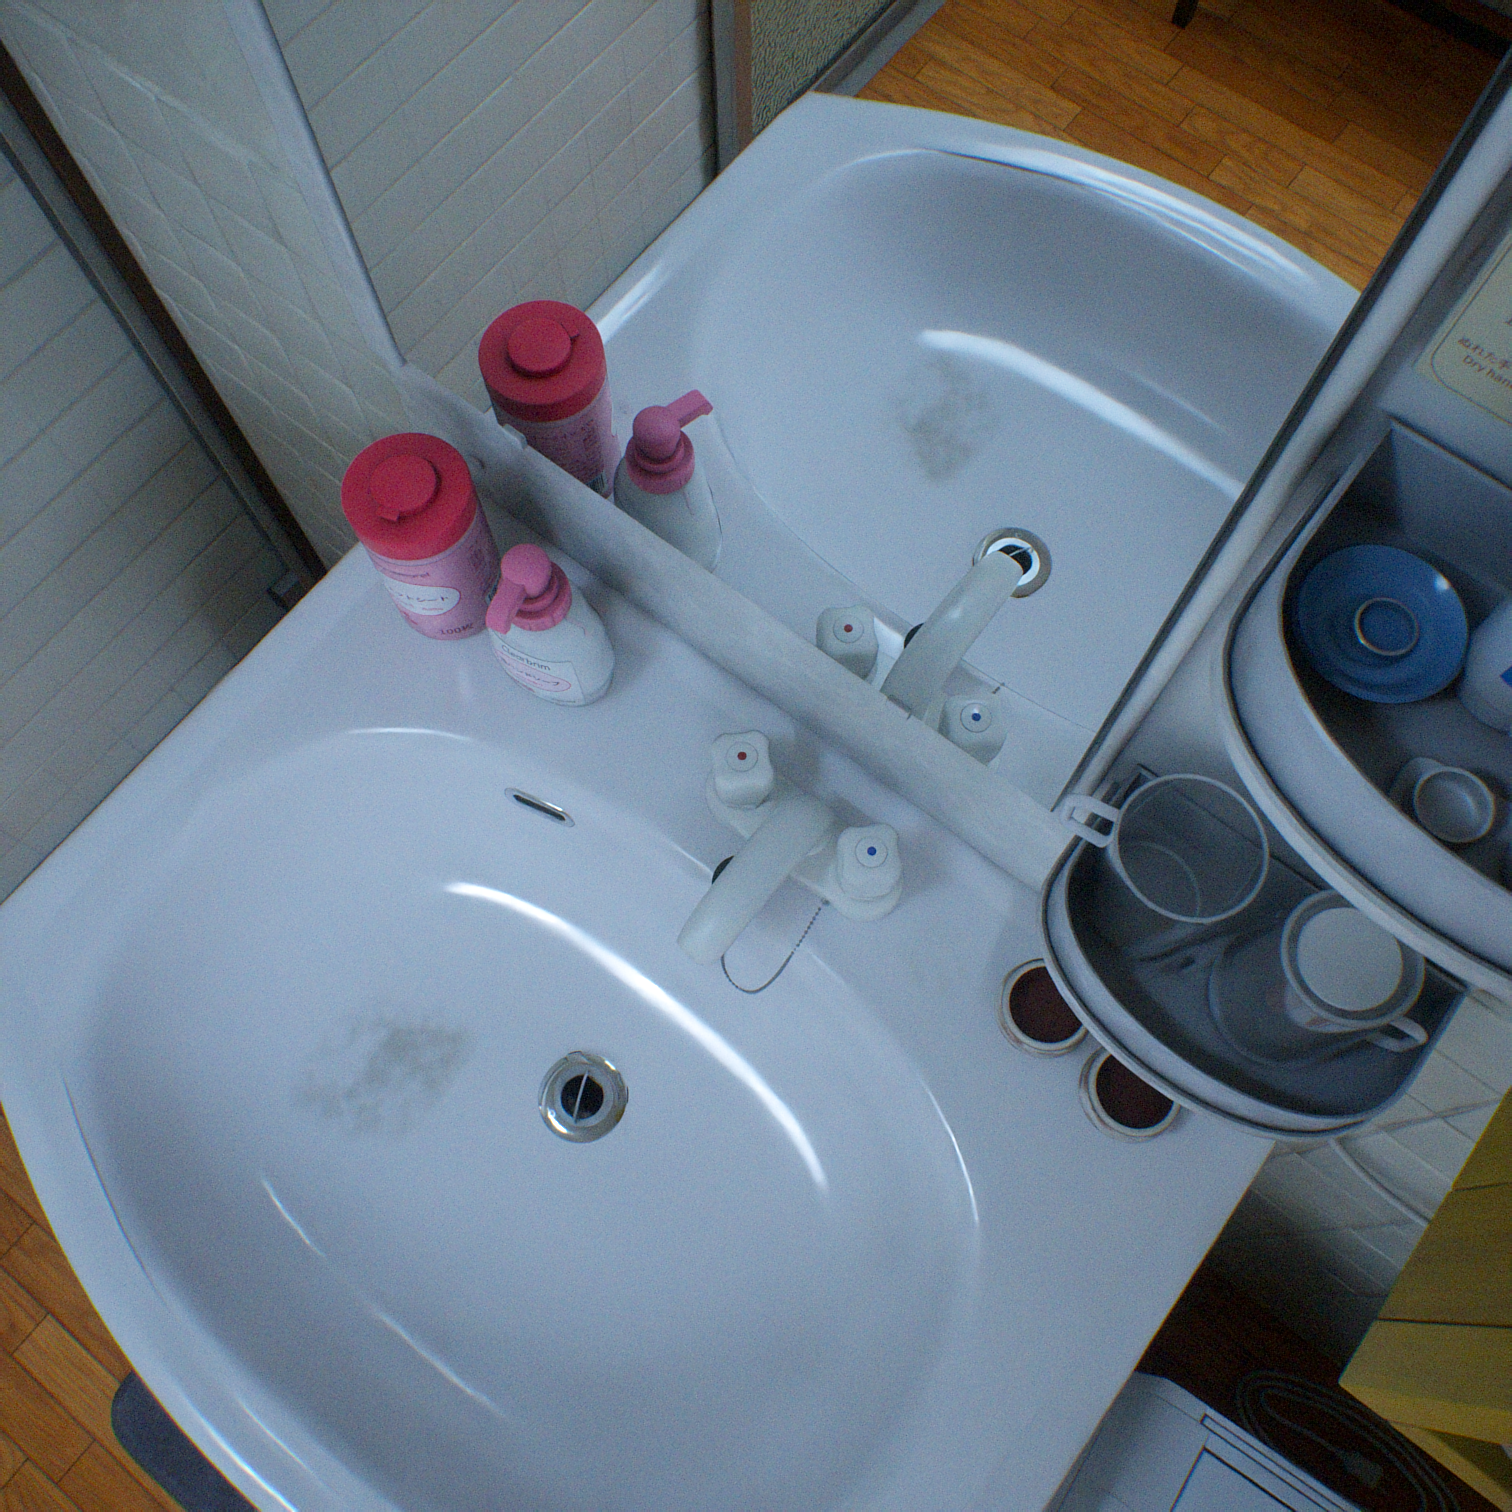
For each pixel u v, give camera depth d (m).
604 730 1.003
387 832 1.082
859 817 0.979
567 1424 0.965
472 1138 1.040
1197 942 0.707
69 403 1.348
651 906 1.050
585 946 1.081
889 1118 0.968
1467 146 0.339
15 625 1.466
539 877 1.089
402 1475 0.863
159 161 0.990
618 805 0.984
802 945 0.950
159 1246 0.898
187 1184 0.970
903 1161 0.966
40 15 0.927
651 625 1.025
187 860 0.986
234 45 0.784
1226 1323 1.558
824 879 0.946
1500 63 0.313
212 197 0.978
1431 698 0.427
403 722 1.006
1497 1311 0.444
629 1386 0.977
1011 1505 0.828
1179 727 0.649
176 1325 0.869
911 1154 0.952
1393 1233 1.060
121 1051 0.966
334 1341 0.953
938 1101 0.913
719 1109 1.043
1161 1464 1.054
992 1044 0.925
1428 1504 1.496
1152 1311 0.863
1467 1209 0.515
